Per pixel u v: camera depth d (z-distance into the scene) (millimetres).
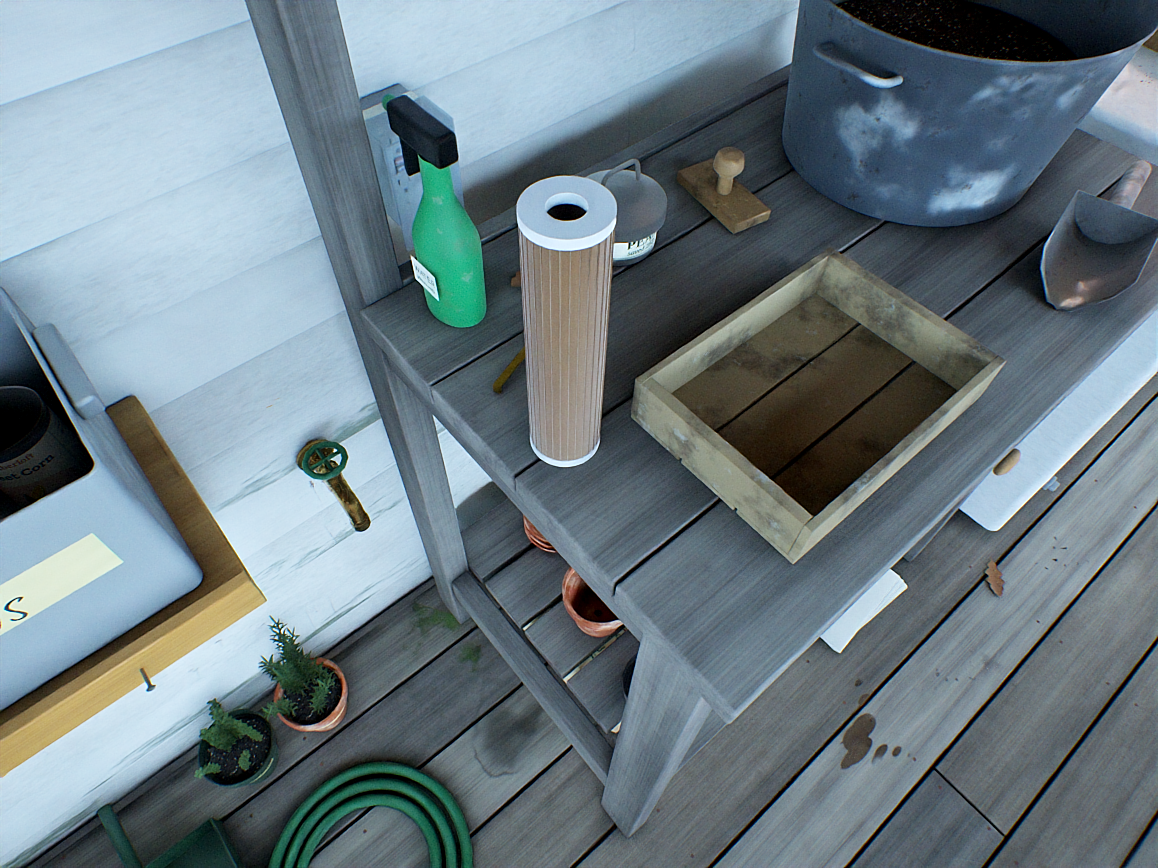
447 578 1299
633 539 605
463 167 908
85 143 619
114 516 548
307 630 1358
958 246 809
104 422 688
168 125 652
